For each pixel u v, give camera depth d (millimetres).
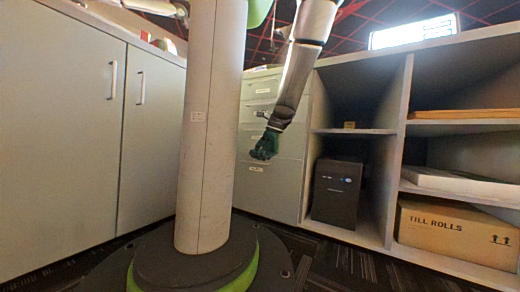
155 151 602
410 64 488
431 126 515
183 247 392
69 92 408
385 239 511
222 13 375
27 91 356
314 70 628
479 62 517
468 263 468
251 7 454
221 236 421
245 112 763
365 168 1018
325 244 616
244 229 507
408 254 494
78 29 411
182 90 672
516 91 504
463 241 477
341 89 842
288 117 472
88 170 451
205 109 377
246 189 754
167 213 665
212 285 323
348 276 473
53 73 384
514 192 422
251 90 748
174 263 359
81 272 442
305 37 325
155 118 591
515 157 486
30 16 351
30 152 367
